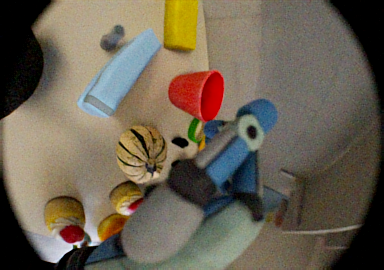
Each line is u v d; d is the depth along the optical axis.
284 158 0.356
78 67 0.080
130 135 0.146
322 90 0.145
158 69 0.184
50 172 0.078
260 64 0.222
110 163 0.170
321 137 0.204
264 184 0.557
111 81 0.077
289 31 0.122
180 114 0.293
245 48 0.216
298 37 0.117
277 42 0.157
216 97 0.250
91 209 0.147
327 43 0.077
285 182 0.427
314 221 0.161
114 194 0.178
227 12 0.167
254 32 0.173
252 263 0.568
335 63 0.087
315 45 0.101
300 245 0.505
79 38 0.063
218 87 0.234
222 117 0.442
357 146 0.097
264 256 0.583
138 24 0.111
